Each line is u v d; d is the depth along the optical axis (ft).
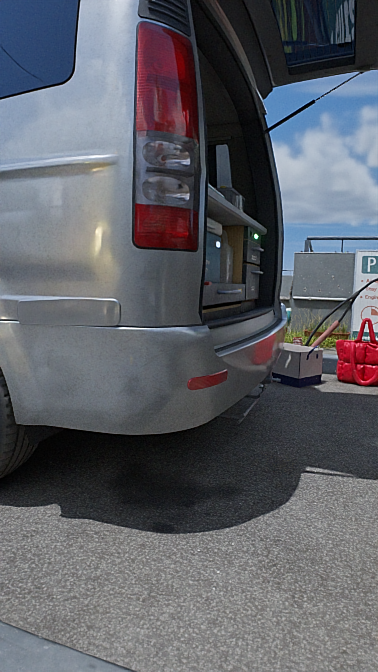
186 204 3.521
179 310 3.569
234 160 8.439
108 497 4.599
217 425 7.064
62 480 4.958
